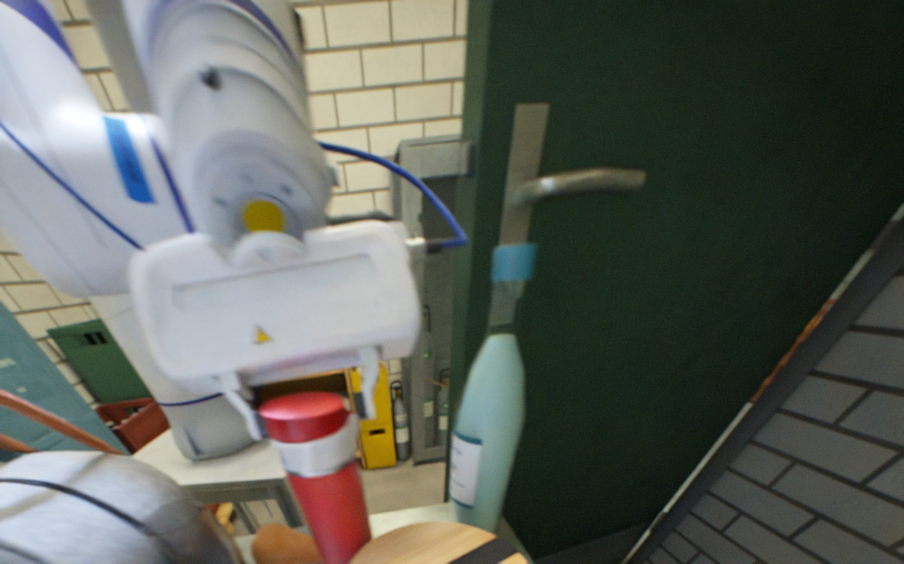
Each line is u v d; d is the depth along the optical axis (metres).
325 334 0.203
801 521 0.713
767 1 0.298
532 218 0.357
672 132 0.344
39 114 0.204
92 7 0.325
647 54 0.297
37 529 0.209
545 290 0.417
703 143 0.361
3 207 0.209
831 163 0.424
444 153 1.043
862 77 0.367
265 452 0.635
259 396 1.828
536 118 0.300
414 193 1.100
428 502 1.683
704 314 0.530
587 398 0.576
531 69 0.280
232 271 0.191
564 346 0.485
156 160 0.227
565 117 0.308
